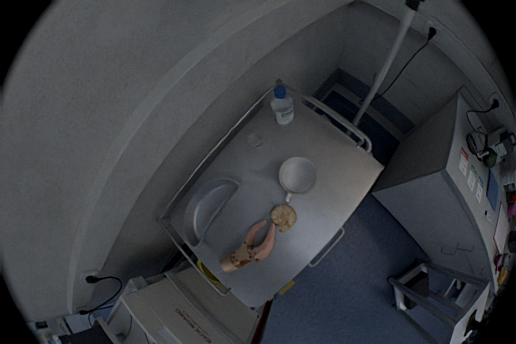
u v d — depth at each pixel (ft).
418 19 0.851
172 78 0.959
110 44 0.525
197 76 1.037
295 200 1.608
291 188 1.588
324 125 1.673
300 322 3.691
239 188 1.595
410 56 1.648
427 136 2.078
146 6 0.497
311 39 1.901
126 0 0.370
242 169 1.770
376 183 3.672
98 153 0.936
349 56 2.857
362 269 3.652
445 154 1.299
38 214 0.551
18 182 0.314
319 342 3.395
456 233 1.441
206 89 1.190
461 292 1.884
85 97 0.612
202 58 0.949
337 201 1.522
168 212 2.311
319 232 1.508
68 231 0.922
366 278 3.567
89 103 0.663
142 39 0.667
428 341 1.036
